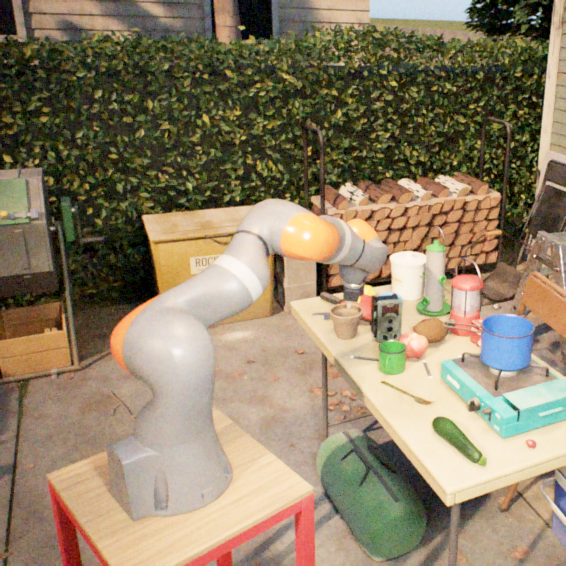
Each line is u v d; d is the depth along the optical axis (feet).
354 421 10.033
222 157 13.830
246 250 5.204
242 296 5.056
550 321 8.415
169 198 13.797
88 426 9.662
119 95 12.781
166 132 13.370
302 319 7.991
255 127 13.839
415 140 15.617
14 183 10.376
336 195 13.667
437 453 5.593
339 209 13.418
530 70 16.578
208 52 14.368
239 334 12.548
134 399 10.363
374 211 13.807
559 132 16.137
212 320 5.112
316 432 9.736
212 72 13.537
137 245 13.545
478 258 15.372
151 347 4.533
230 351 11.918
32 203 10.379
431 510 8.298
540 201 16.199
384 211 13.864
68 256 13.234
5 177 10.574
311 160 14.921
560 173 15.718
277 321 13.130
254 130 13.884
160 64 13.274
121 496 4.856
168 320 4.650
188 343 4.599
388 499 7.348
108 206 13.314
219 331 12.633
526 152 17.528
